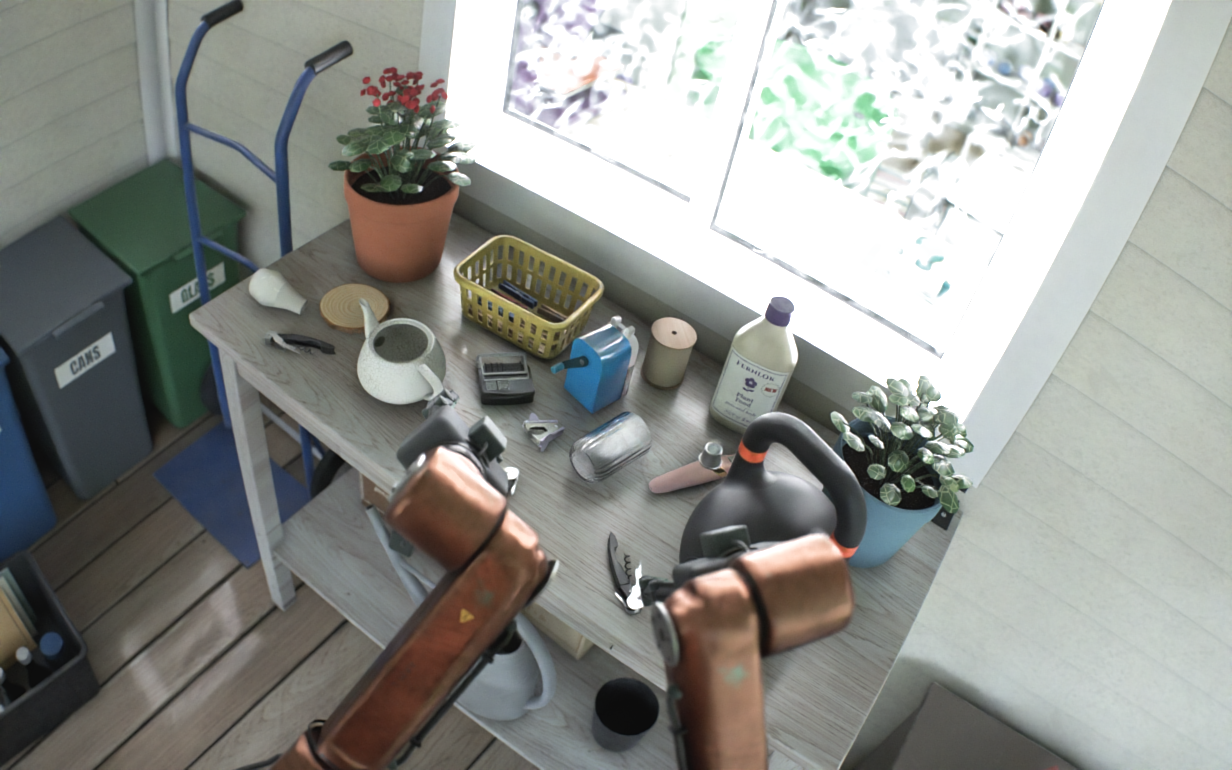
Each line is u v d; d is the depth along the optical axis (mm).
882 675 1054
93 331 1729
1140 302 956
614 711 1619
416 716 677
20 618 1633
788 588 585
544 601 1162
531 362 1351
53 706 1503
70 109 1790
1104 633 1236
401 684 671
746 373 1241
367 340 1211
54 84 1710
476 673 695
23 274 1693
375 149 1243
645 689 1561
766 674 1035
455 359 1328
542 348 1355
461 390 1285
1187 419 984
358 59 1543
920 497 1120
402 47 1468
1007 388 1141
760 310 1341
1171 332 945
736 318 1366
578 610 1061
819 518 981
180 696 1686
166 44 1896
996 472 1223
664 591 790
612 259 1450
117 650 1720
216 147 1996
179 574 1899
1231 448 955
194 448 2157
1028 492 1204
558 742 1557
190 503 2038
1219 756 1178
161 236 1858
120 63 1856
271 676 1776
